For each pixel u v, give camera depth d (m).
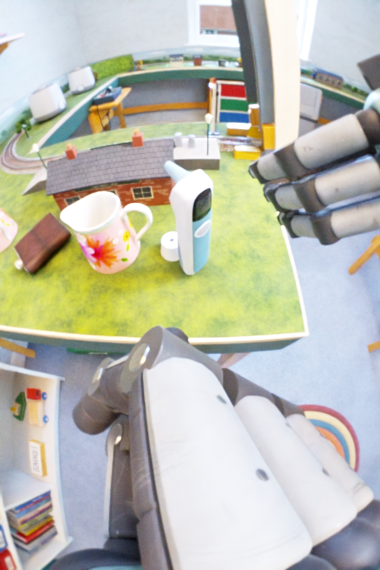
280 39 0.185
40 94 0.587
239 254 0.323
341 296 1.189
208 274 0.309
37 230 0.333
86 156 0.301
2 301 0.296
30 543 0.281
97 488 0.729
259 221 0.353
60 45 0.821
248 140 0.481
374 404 0.862
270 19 0.153
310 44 1.040
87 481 0.744
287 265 0.313
